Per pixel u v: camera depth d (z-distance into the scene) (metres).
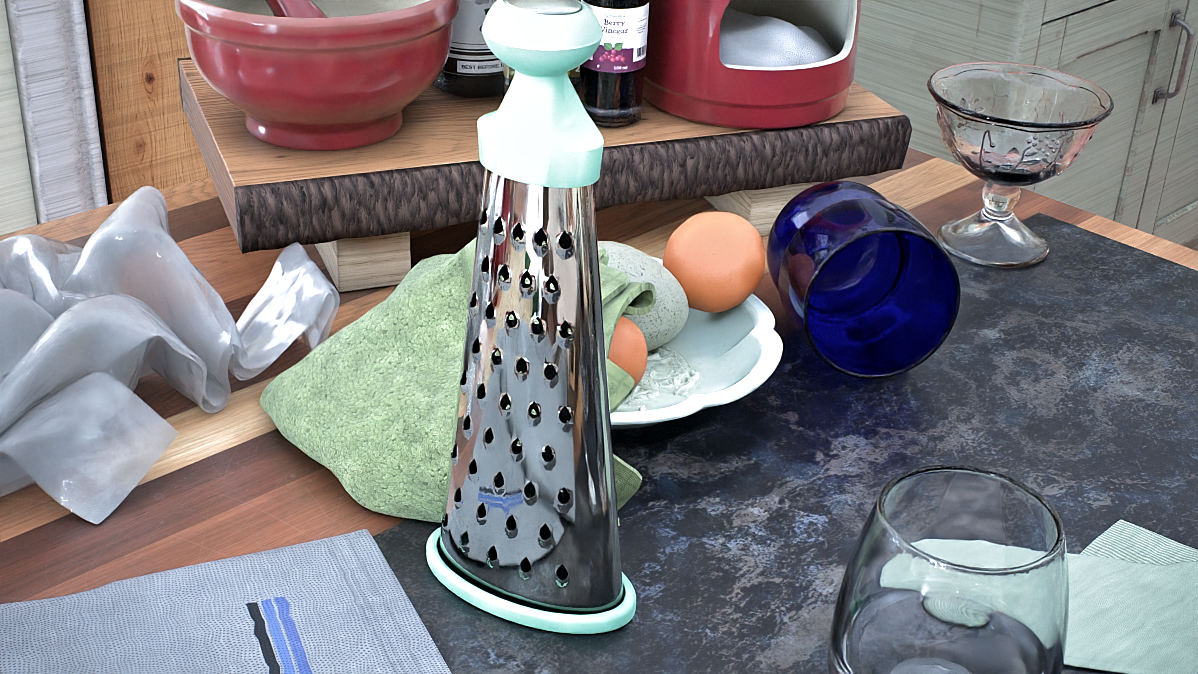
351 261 0.850
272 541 0.654
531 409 0.619
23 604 0.605
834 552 0.663
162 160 1.738
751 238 0.782
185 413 0.741
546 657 0.596
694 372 0.771
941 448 0.740
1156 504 0.705
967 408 0.774
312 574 0.631
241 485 0.690
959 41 2.165
